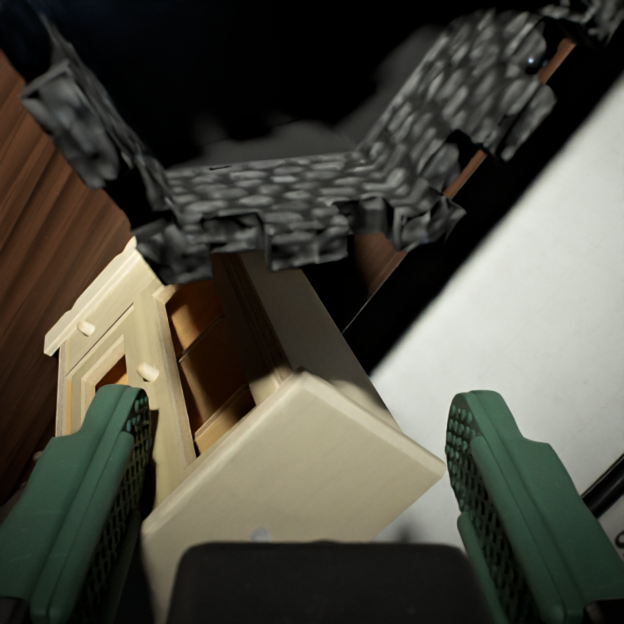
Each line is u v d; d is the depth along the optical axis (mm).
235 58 118
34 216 246
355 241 297
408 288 560
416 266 564
